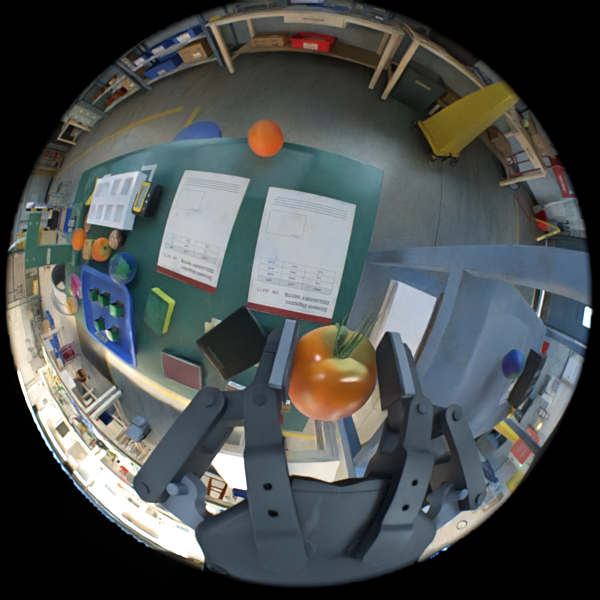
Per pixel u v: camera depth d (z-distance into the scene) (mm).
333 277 289
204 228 274
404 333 522
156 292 279
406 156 895
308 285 292
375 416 1260
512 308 179
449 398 206
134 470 641
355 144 895
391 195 957
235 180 260
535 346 207
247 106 826
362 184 263
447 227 981
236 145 248
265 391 57
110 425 1604
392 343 77
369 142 888
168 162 248
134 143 815
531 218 859
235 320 295
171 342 315
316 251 282
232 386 312
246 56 641
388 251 403
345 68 707
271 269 287
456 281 180
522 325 187
